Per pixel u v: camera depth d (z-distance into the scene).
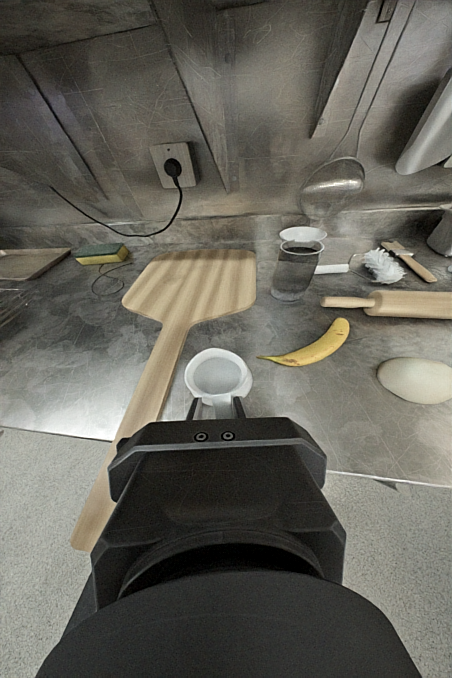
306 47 0.287
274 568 0.052
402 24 0.264
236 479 0.077
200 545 0.051
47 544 0.730
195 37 0.199
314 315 0.344
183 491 0.072
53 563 0.696
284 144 0.390
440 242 0.430
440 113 0.313
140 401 0.250
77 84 0.343
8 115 0.332
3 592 0.659
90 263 0.551
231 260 0.497
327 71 0.279
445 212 0.416
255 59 0.301
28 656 0.572
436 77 0.300
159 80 0.330
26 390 0.287
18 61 0.322
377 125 0.353
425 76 0.300
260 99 0.338
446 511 0.703
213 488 0.073
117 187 0.498
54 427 0.246
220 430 0.107
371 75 0.304
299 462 0.086
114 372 0.296
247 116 0.359
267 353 0.296
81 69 0.327
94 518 0.176
